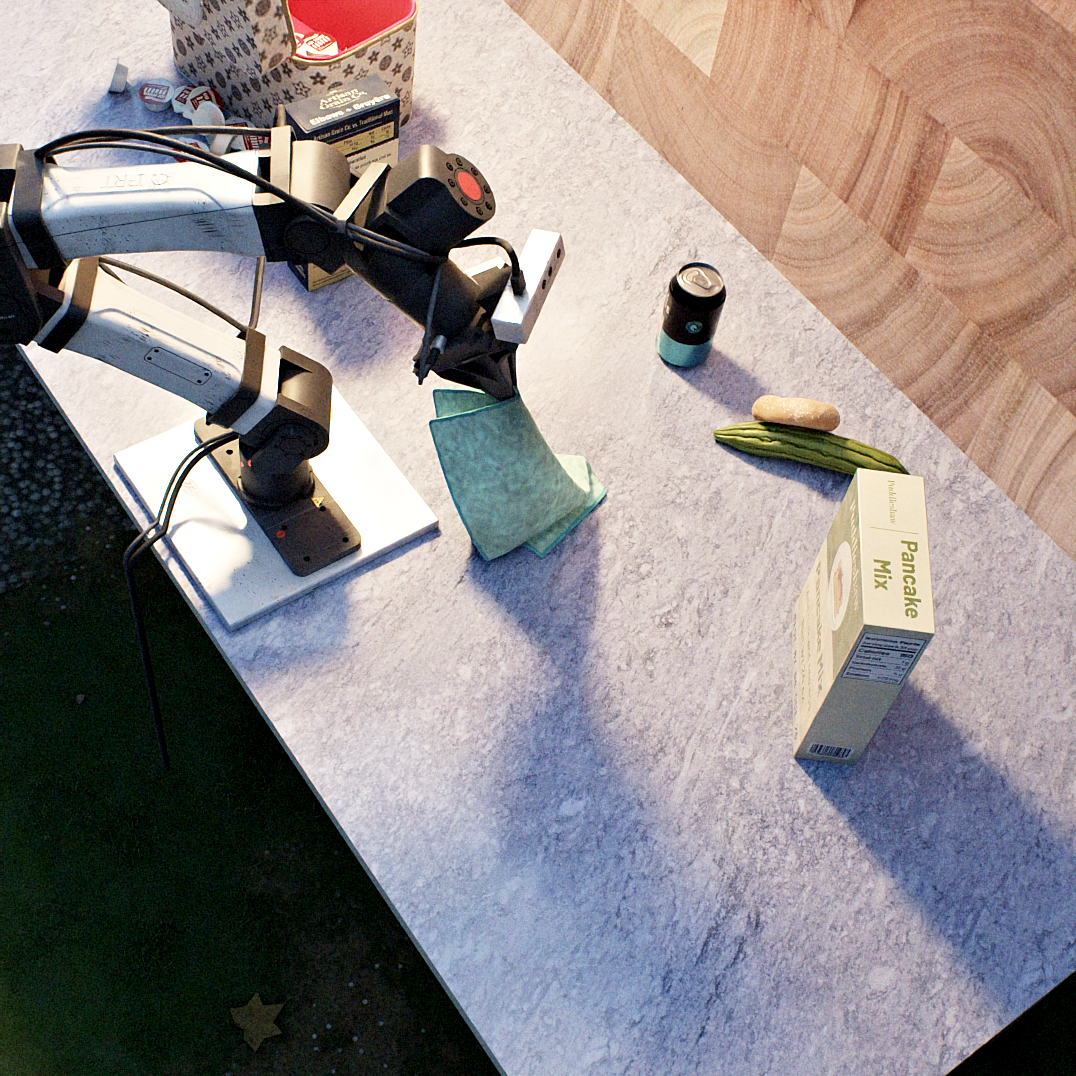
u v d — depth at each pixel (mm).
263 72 1529
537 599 1407
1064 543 1497
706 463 1520
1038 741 1376
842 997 1222
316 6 1798
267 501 1401
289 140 1132
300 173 1124
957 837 1313
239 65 1558
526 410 1311
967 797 1336
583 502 1440
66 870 1954
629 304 1633
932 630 1165
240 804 2030
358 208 1158
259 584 1372
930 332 1526
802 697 1335
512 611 1397
